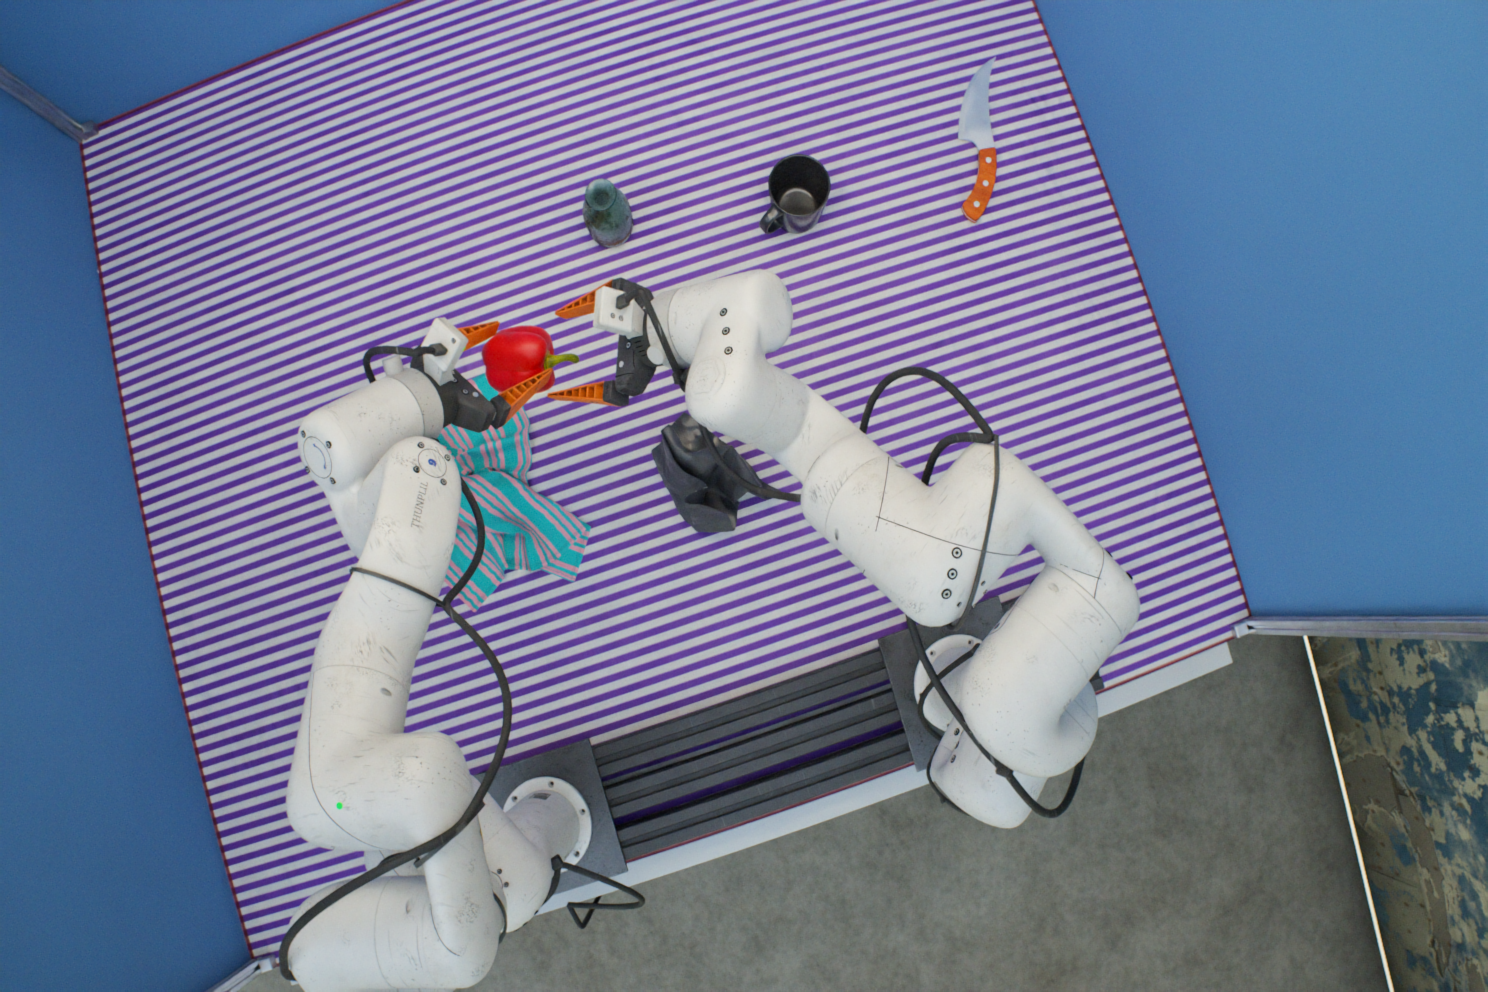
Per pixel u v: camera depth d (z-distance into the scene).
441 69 1.473
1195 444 1.413
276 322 1.430
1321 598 1.187
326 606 1.385
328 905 0.670
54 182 1.368
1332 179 0.945
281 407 1.416
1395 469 0.977
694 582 1.391
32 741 1.031
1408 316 0.893
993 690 0.749
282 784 1.358
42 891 0.976
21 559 1.099
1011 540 0.740
